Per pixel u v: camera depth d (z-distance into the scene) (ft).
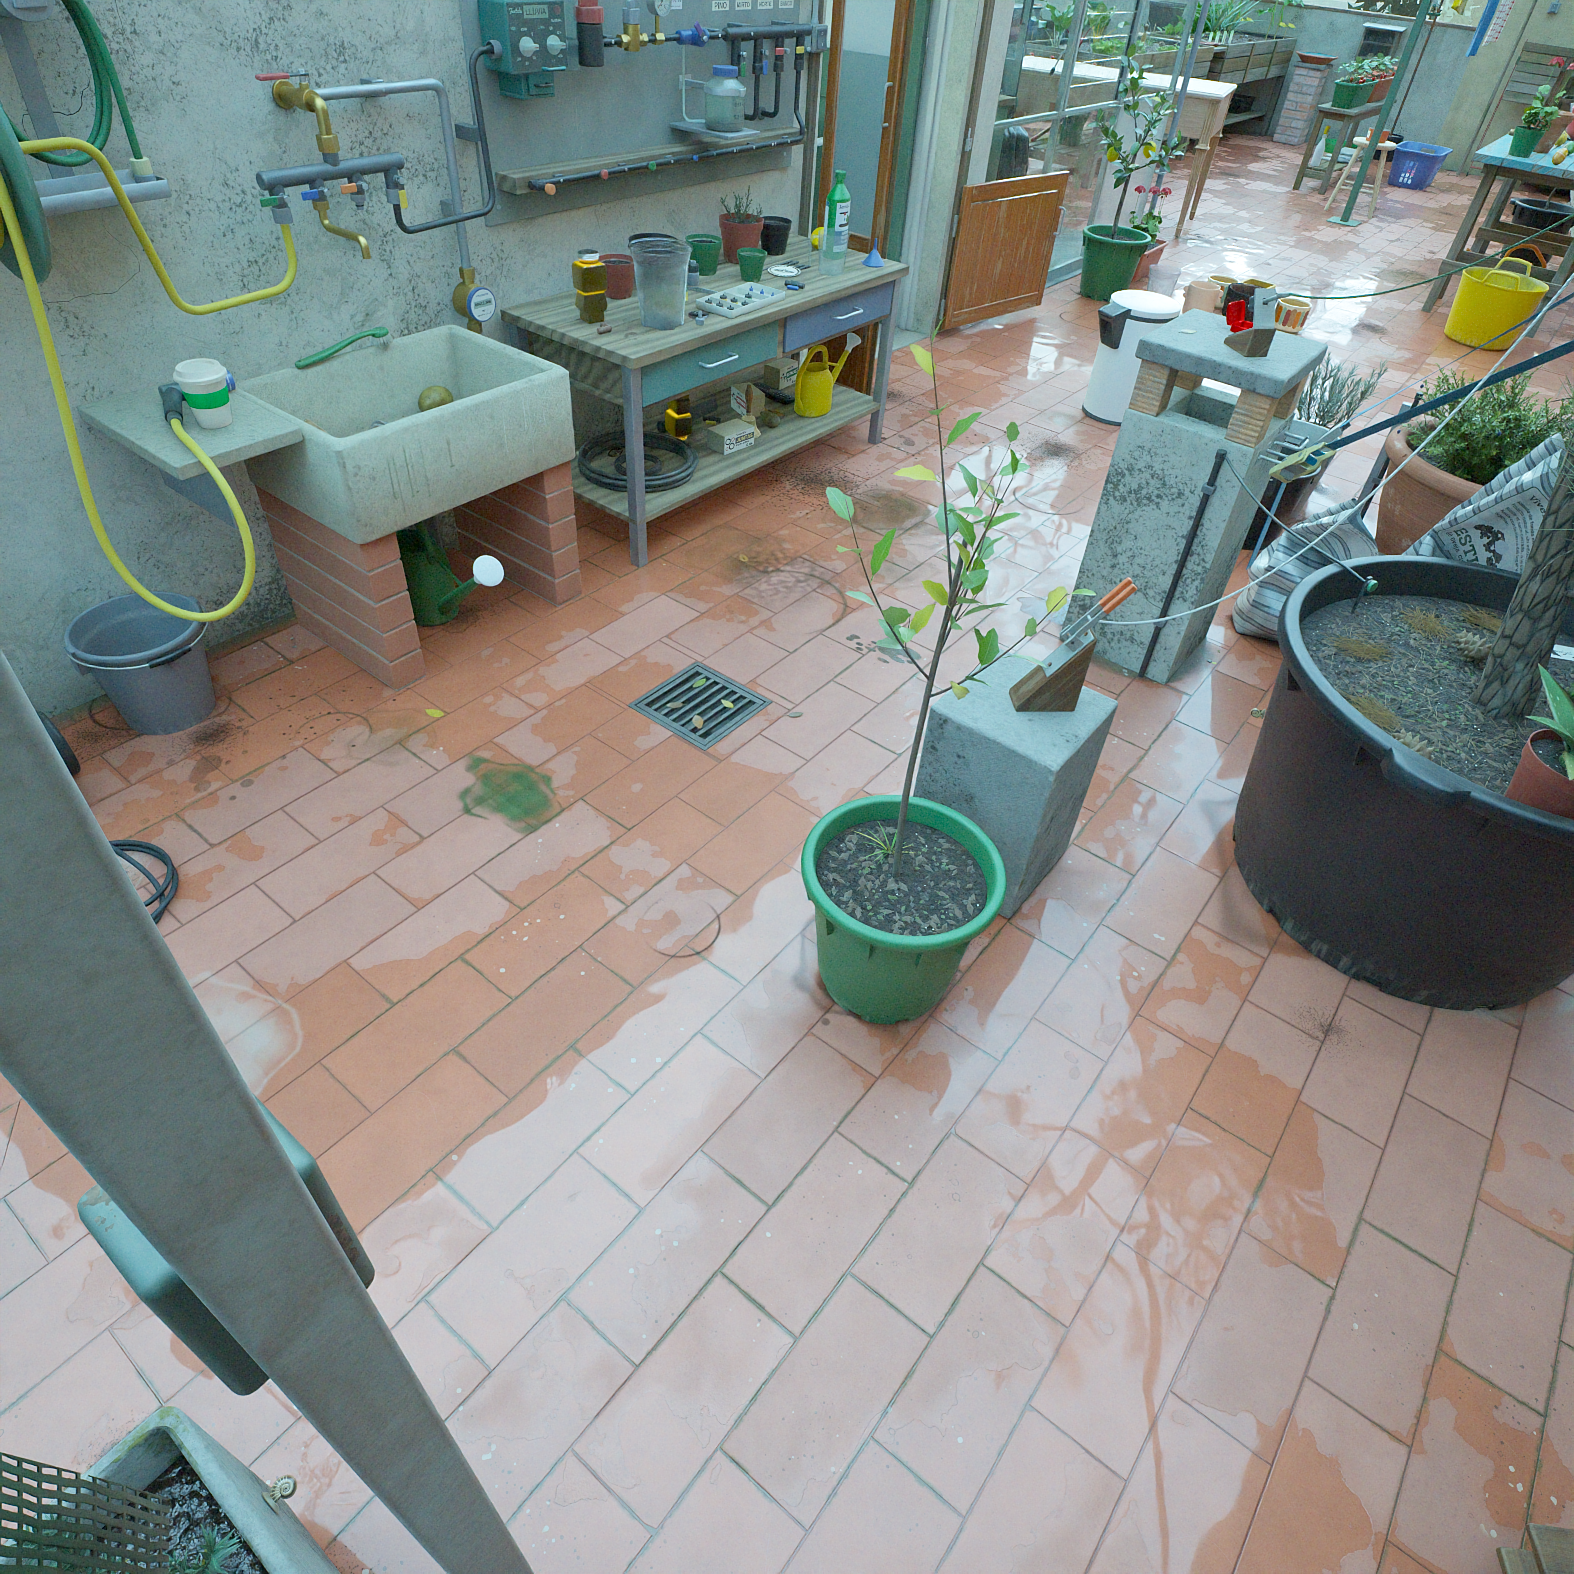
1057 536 10.378
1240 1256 4.907
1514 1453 4.316
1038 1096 5.506
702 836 6.831
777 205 10.954
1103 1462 4.214
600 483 9.458
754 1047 5.626
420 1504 1.443
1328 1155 5.342
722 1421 4.245
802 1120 5.314
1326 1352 4.594
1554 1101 5.678
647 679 8.108
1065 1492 4.123
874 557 4.139
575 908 6.292
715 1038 5.654
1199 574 7.831
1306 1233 5.014
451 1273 4.619
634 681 8.077
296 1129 5.091
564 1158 5.074
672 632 8.629
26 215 4.942
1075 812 6.558
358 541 6.849
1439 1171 5.308
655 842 6.761
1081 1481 4.156
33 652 7.007
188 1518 2.991
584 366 8.673
